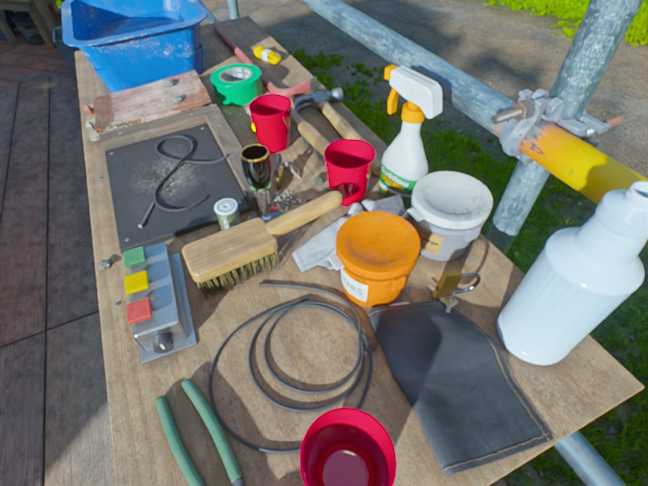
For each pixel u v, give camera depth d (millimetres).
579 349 485
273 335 520
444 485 395
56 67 3227
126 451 432
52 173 2224
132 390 479
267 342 513
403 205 652
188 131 850
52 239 1863
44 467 1207
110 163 784
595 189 427
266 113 802
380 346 501
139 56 945
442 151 6220
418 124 562
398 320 503
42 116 2679
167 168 763
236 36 1243
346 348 502
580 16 9723
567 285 369
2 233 1908
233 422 447
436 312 510
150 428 447
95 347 1462
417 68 635
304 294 562
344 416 368
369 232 504
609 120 508
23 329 1531
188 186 721
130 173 758
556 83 486
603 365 470
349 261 470
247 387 474
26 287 1673
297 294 562
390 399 456
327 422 367
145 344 493
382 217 518
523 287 436
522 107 466
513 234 666
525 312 434
